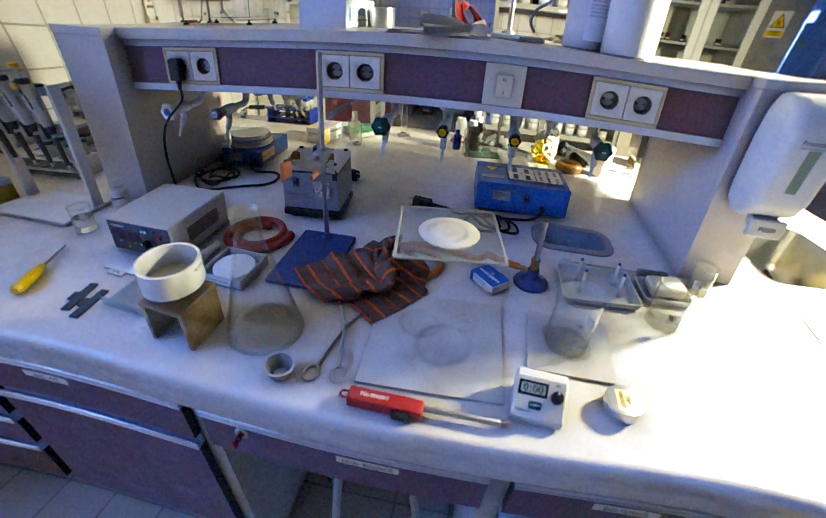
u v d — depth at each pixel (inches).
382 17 37.78
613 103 31.40
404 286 31.55
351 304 29.64
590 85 30.70
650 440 20.99
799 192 25.84
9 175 46.72
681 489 19.53
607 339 28.02
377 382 23.65
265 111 122.18
